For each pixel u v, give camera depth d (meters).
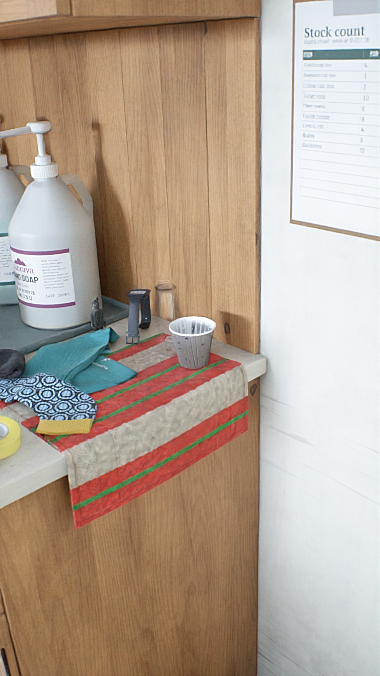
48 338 1.110
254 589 1.263
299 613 1.203
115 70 1.088
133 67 1.052
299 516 1.117
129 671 1.058
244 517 1.164
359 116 0.789
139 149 1.106
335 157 0.833
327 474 1.035
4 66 1.345
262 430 1.119
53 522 0.851
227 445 1.068
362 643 1.098
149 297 1.173
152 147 1.080
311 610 1.174
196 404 0.946
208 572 1.135
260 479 1.165
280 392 1.057
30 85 1.294
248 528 1.184
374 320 0.877
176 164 1.049
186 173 1.039
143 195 1.137
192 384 0.959
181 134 1.019
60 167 1.305
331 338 0.942
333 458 1.014
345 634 1.124
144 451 0.894
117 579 0.972
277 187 0.929
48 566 0.867
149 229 1.154
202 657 1.203
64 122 1.246
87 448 0.829
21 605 0.853
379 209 0.810
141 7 0.724
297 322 0.982
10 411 0.910
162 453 0.921
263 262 0.995
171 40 0.971
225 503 1.111
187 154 1.023
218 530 1.119
